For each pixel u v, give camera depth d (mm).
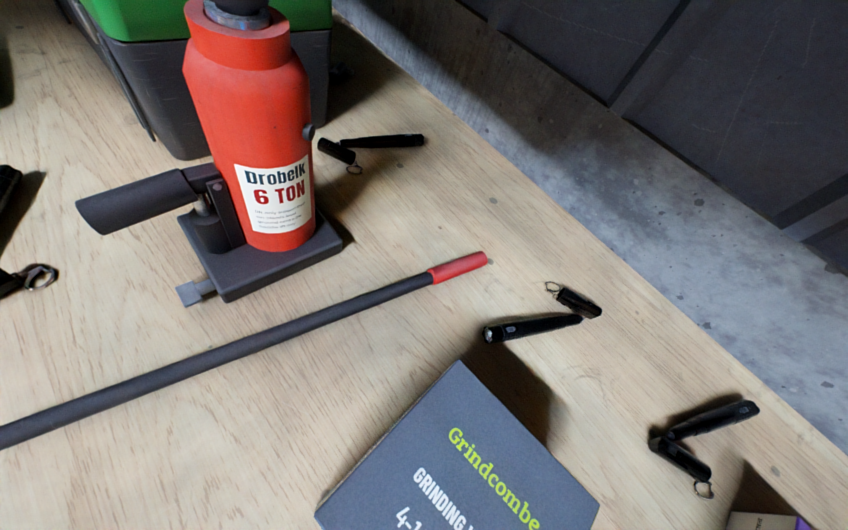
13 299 242
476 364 306
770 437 342
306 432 241
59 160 318
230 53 167
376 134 470
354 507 163
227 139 199
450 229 398
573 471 273
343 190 391
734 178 355
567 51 424
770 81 307
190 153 349
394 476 175
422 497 173
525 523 178
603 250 450
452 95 577
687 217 390
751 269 366
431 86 605
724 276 388
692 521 274
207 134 206
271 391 251
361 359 282
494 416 207
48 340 234
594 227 484
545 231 442
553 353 334
